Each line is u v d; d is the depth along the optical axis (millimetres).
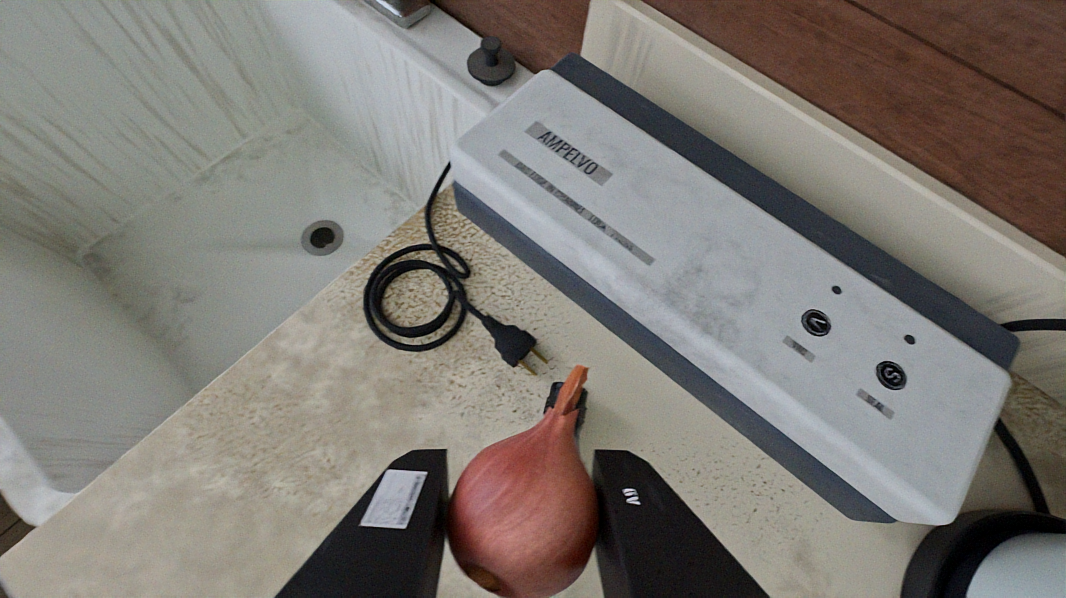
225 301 724
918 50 280
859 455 253
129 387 536
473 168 314
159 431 312
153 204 783
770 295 286
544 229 304
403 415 325
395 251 372
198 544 288
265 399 324
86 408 439
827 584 298
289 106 864
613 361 348
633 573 99
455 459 315
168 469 303
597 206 305
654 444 326
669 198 310
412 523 110
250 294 731
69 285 637
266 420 318
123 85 652
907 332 282
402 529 108
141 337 685
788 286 289
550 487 114
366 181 824
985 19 250
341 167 833
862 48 297
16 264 566
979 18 251
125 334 649
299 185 814
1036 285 306
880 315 285
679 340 289
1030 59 249
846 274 295
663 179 316
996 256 310
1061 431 346
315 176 823
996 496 325
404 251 369
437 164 640
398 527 108
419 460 129
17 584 275
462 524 115
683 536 109
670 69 379
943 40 267
